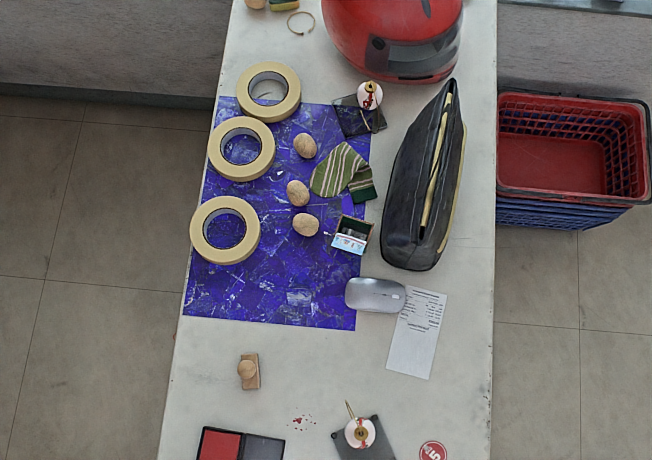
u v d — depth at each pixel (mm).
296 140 1148
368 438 890
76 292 1995
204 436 1020
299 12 1280
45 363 1927
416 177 980
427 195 940
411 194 973
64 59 1929
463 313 1097
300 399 1052
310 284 1110
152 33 1749
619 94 1825
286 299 1102
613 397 1906
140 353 1939
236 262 1115
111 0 1614
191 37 1753
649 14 1423
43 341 1947
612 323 1975
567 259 2038
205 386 1057
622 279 2019
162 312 1978
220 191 1162
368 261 1125
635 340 1959
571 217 1844
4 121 2176
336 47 1203
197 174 2119
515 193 1663
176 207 2083
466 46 1260
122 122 2176
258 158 1154
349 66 1244
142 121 2178
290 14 1280
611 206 1777
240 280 1111
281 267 1119
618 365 1936
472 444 1032
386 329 1088
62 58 1924
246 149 1187
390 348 1078
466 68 1245
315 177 1167
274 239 1134
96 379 1914
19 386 1905
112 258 2029
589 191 1907
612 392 1911
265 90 1227
